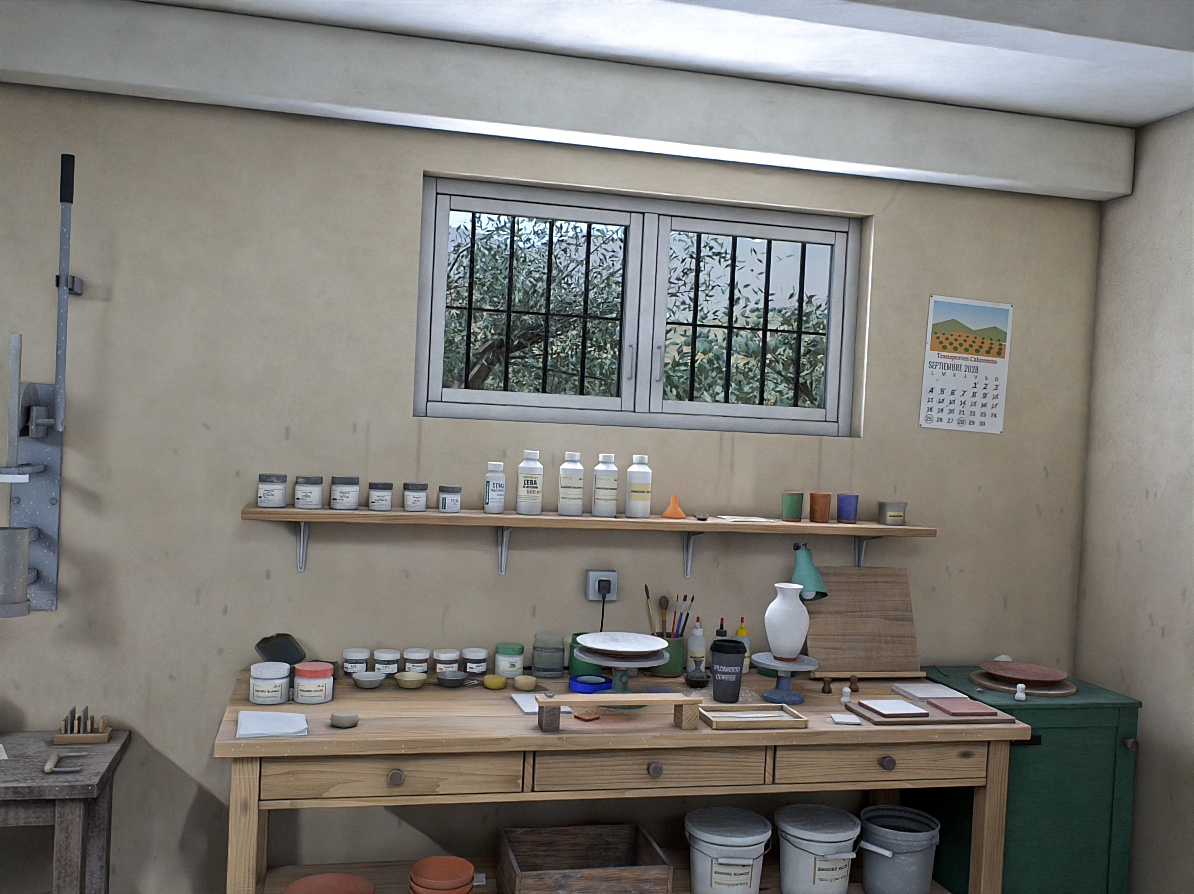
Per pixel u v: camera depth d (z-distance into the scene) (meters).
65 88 2.846
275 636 2.954
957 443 3.510
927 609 3.506
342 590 3.081
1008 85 3.104
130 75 2.768
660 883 2.749
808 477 3.395
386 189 3.070
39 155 2.863
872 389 3.434
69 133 2.877
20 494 2.874
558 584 3.224
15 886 2.912
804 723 2.688
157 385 2.949
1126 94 3.133
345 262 3.051
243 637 3.024
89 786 2.520
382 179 3.066
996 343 3.527
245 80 2.831
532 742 2.509
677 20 2.731
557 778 2.565
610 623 3.265
